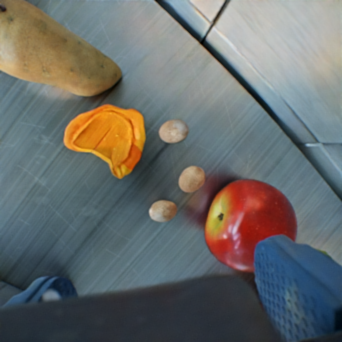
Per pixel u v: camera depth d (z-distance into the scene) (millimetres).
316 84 157
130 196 219
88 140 204
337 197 251
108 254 225
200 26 200
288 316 69
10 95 191
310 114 190
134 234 225
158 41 200
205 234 200
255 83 216
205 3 169
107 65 172
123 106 206
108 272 228
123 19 193
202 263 239
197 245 235
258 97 234
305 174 240
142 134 207
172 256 234
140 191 219
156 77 205
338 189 259
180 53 205
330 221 254
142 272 232
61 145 204
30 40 136
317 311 53
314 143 229
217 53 220
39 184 206
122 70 201
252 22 152
